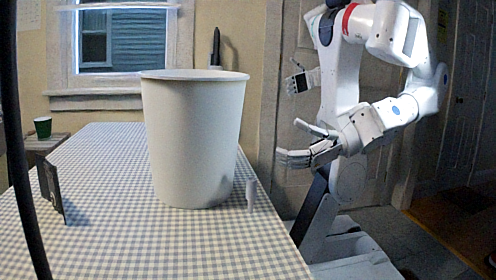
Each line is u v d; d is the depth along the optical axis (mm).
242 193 729
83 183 677
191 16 1495
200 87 540
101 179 715
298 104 1831
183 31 1504
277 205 1975
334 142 612
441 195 2472
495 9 2194
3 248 373
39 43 1286
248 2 1578
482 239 1680
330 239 1135
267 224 597
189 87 534
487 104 2468
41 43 1290
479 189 2615
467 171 2642
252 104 1742
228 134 620
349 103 852
